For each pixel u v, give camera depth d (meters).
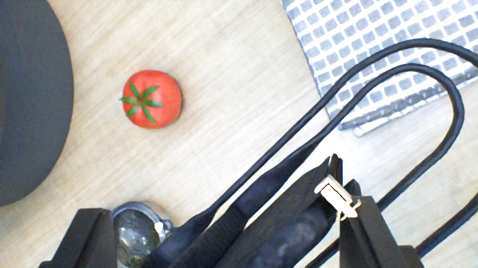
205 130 0.599
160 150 0.623
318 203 0.141
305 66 0.550
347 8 0.467
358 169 0.538
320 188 0.136
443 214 0.511
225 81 0.585
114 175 0.650
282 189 0.570
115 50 0.635
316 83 0.484
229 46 0.580
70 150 0.672
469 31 0.425
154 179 0.629
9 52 0.582
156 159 0.626
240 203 0.243
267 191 0.241
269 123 0.570
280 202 0.179
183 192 0.616
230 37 0.579
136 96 0.578
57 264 0.120
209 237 0.189
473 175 0.498
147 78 0.575
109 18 0.635
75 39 0.656
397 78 0.446
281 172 0.237
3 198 0.659
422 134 0.512
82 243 0.127
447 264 0.513
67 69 0.652
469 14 0.428
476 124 0.494
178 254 0.248
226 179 0.594
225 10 0.579
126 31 0.628
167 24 0.607
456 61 0.426
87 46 0.650
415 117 0.514
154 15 0.612
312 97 0.550
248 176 0.236
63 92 0.646
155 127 0.588
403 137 0.519
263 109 0.571
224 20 0.580
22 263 0.716
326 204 0.148
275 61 0.562
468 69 0.424
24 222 0.709
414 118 0.514
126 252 0.633
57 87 0.638
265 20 0.563
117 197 0.650
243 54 0.575
